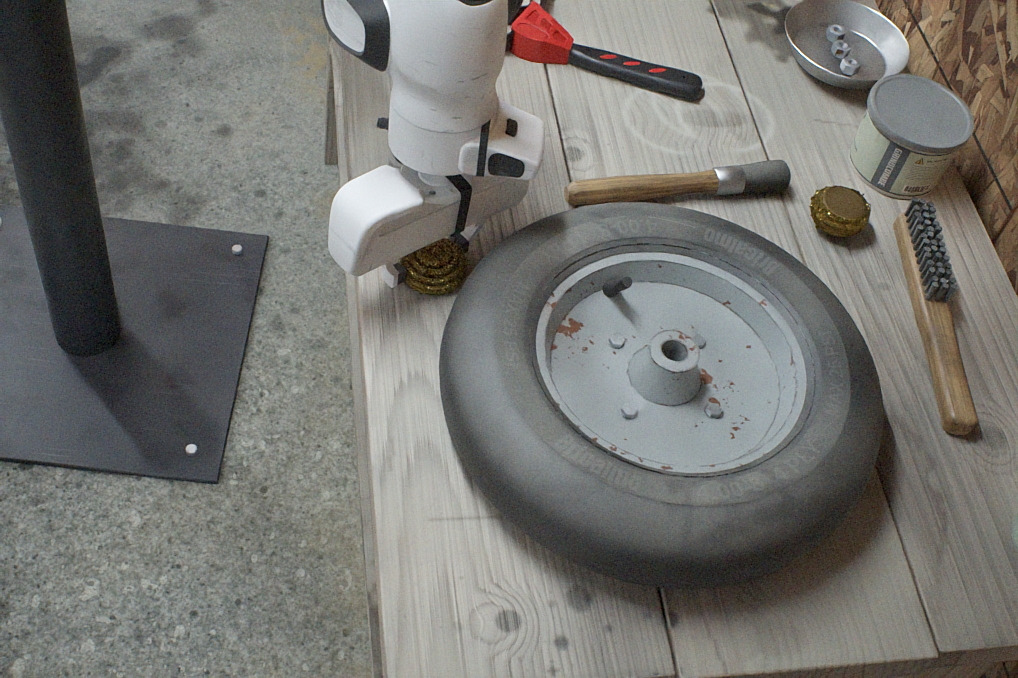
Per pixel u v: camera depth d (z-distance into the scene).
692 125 1.342
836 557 1.032
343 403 2.112
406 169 1.079
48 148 1.700
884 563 1.034
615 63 1.360
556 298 1.060
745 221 1.262
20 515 1.900
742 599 0.995
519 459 0.952
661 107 1.353
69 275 1.914
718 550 0.933
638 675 0.943
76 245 1.868
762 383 1.067
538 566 0.989
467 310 1.036
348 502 1.996
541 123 1.058
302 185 2.410
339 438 2.068
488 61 0.954
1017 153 1.283
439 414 1.066
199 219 2.320
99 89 2.497
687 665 0.953
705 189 1.260
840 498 0.976
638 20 1.444
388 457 1.032
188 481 1.979
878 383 1.060
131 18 2.643
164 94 2.513
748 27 1.466
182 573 1.880
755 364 1.079
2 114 1.674
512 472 0.952
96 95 2.485
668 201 1.265
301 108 2.542
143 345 2.113
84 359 2.079
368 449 1.051
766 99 1.387
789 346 1.064
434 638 0.939
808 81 1.418
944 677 1.121
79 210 1.820
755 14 1.484
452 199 1.065
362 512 1.611
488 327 1.018
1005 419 1.149
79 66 2.531
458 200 1.099
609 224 1.106
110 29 2.613
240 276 2.235
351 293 1.832
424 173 1.075
